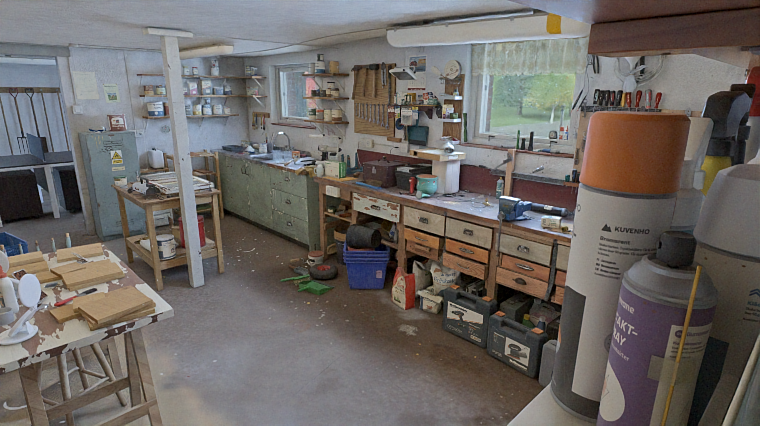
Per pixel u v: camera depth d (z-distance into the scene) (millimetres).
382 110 4170
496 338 2768
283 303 3521
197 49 4428
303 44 4172
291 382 2568
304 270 4122
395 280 3504
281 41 4198
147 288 2101
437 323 3237
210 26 3247
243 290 3744
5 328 1740
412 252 3598
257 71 5767
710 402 204
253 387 2521
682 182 344
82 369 2380
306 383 2560
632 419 277
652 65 2545
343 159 4379
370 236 3596
